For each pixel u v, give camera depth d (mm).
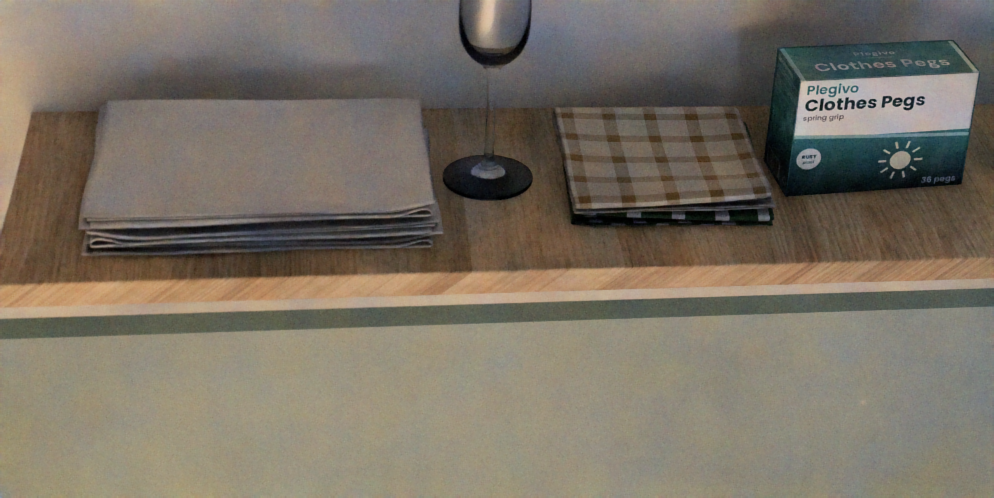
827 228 1577
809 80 1569
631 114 1657
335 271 1451
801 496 1979
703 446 1923
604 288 1500
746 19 1713
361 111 1605
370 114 1602
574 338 1832
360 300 1765
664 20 1697
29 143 1568
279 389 1791
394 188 1507
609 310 1826
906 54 1629
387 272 1456
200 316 1738
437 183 1577
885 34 1749
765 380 1901
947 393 1956
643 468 1921
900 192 1641
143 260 1438
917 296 1892
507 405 1852
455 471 1875
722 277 1518
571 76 1704
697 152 1619
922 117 1619
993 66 1788
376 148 1561
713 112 1674
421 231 1484
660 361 1865
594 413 1877
